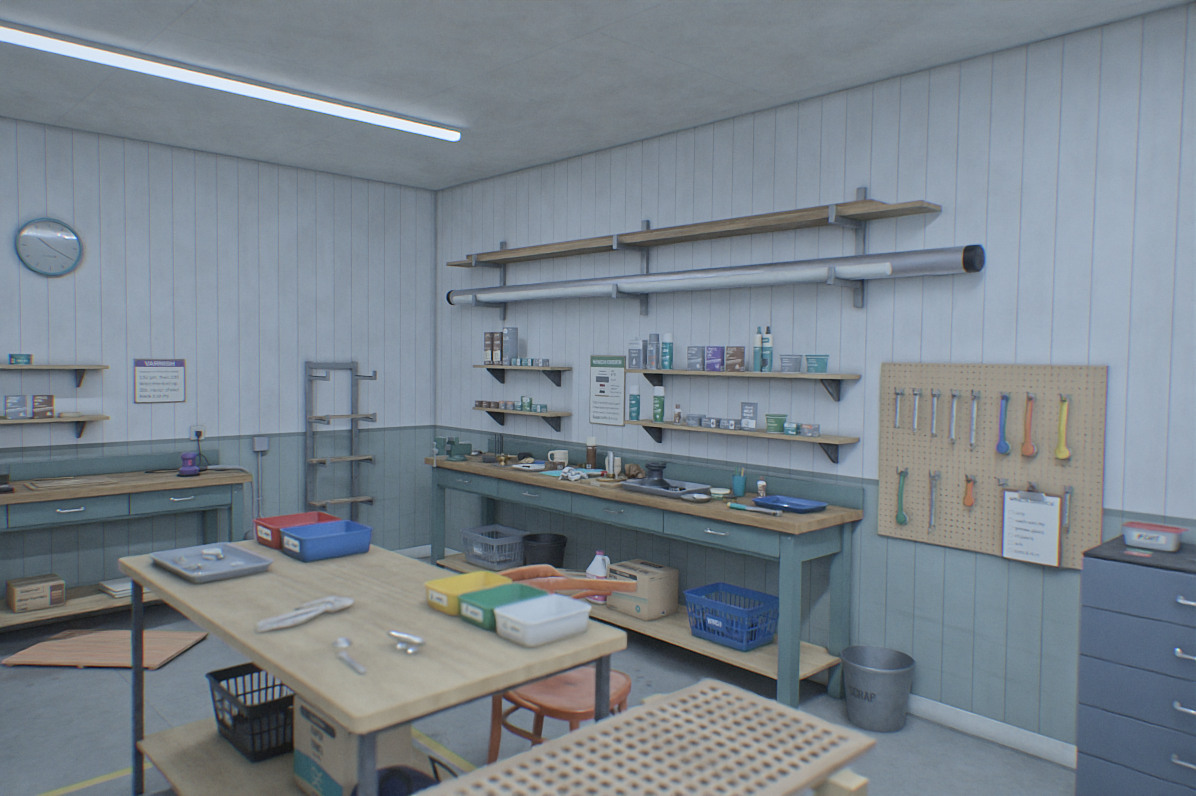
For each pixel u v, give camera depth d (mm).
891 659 3883
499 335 5805
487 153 5412
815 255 4191
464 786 1744
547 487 4913
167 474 5149
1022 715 3523
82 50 3546
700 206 4720
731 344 4580
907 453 3840
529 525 5893
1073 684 3379
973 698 3668
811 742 1971
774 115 4352
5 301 4795
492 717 2981
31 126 4848
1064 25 3263
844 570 3998
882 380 3922
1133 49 3190
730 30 3337
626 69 3801
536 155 5448
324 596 2608
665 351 4697
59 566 5025
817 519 3753
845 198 4066
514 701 2882
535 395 5817
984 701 3634
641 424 4815
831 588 4037
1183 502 3100
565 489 4744
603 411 5314
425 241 6626
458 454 5677
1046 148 3413
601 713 2287
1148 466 3177
